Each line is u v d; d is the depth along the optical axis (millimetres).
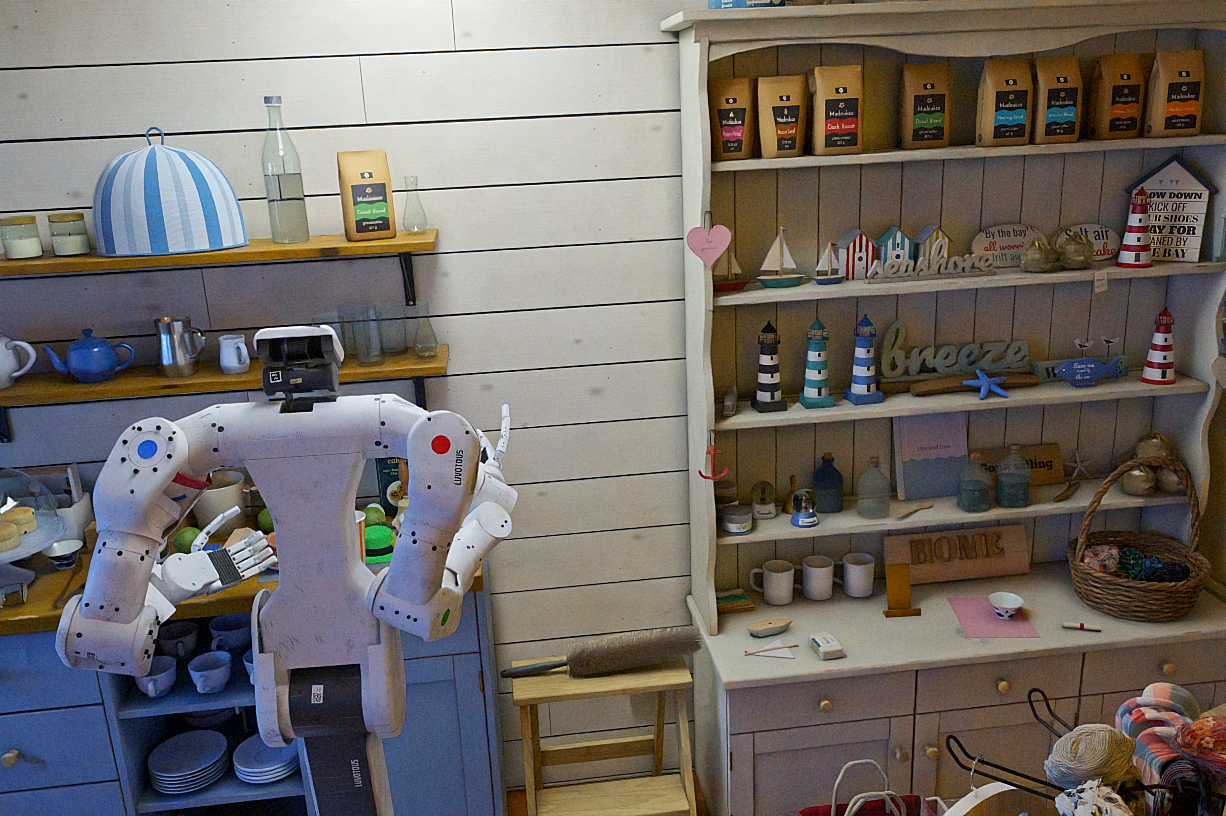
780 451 2662
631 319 2534
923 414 2670
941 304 2601
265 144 2212
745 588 2762
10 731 2157
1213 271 2448
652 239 2485
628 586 2739
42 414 2427
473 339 2501
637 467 2646
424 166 2373
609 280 2500
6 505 2433
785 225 2495
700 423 2453
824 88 2243
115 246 2138
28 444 2443
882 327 2599
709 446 2406
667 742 2891
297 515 1604
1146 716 1337
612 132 2402
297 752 2334
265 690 1628
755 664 2406
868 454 2694
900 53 2412
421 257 2430
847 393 2531
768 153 2279
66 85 2235
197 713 2462
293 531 1608
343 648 1646
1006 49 2238
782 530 2517
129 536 1525
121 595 1518
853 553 2744
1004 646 2434
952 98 2457
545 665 2464
